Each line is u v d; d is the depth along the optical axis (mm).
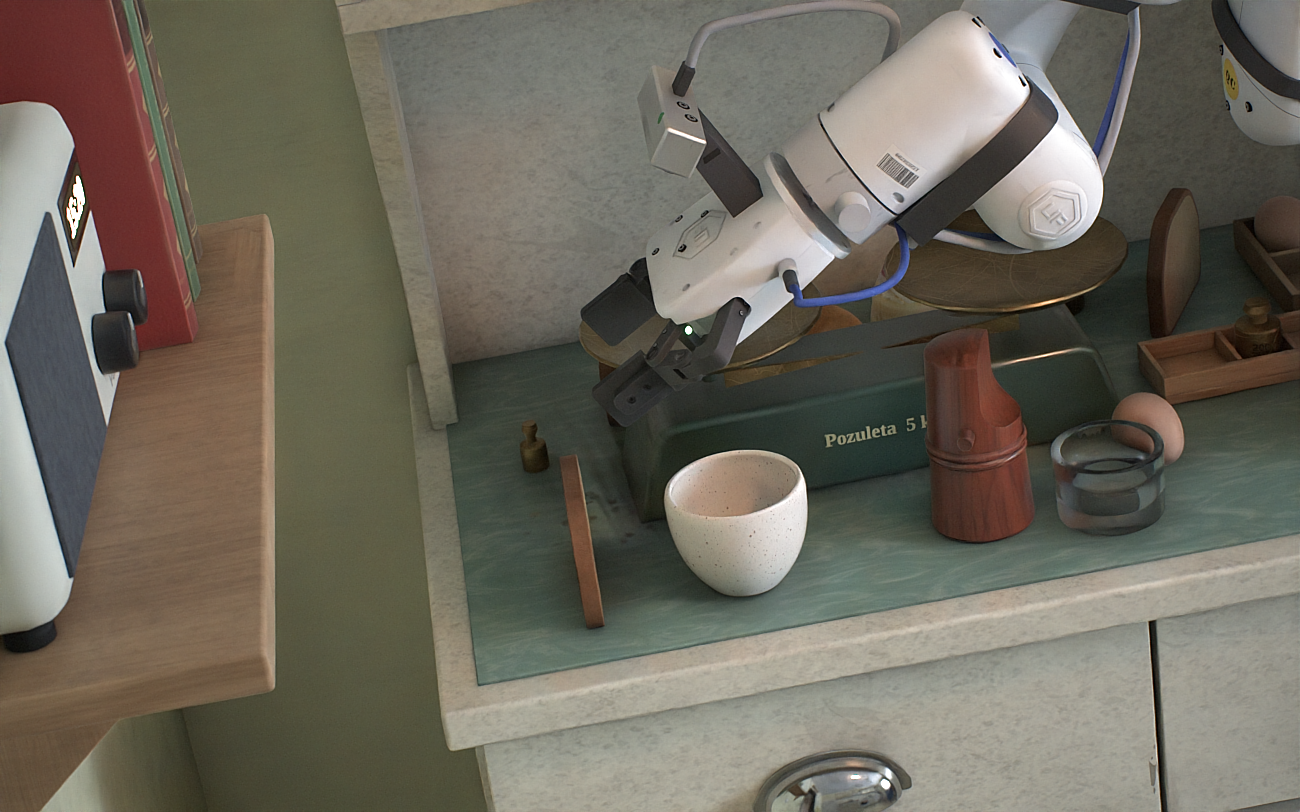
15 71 1321
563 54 2034
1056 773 1808
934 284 1870
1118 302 2067
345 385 2156
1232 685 1794
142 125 1345
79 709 1124
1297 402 1897
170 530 1224
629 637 1753
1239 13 1677
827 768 1773
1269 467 1827
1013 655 1764
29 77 1323
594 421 2016
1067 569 1751
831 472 1876
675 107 1583
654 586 1803
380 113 1794
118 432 1316
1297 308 1992
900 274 1593
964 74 1565
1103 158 1652
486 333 2127
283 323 2127
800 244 1595
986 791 1808
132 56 1338
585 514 1739
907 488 1868
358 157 2074
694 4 2029
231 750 2291
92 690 1121
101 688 1121
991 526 1786
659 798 1780
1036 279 1855
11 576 1116
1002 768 1802
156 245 1368
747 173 1617
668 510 1755
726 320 1594
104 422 1248
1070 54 2083
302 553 2217
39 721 1125
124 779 1927
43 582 1123
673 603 1781
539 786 1764
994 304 1831
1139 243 2150
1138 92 2103
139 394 1349
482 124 2051
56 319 1180
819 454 1868
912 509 1843
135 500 1253
